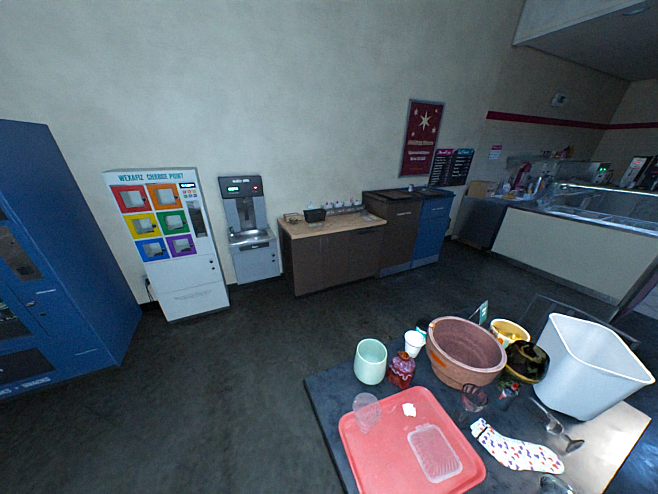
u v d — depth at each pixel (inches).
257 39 74.40
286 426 57.45
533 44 123.22
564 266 115.37
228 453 52.33
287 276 107.73
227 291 101.49
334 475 49.00
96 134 67.59
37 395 63.98
